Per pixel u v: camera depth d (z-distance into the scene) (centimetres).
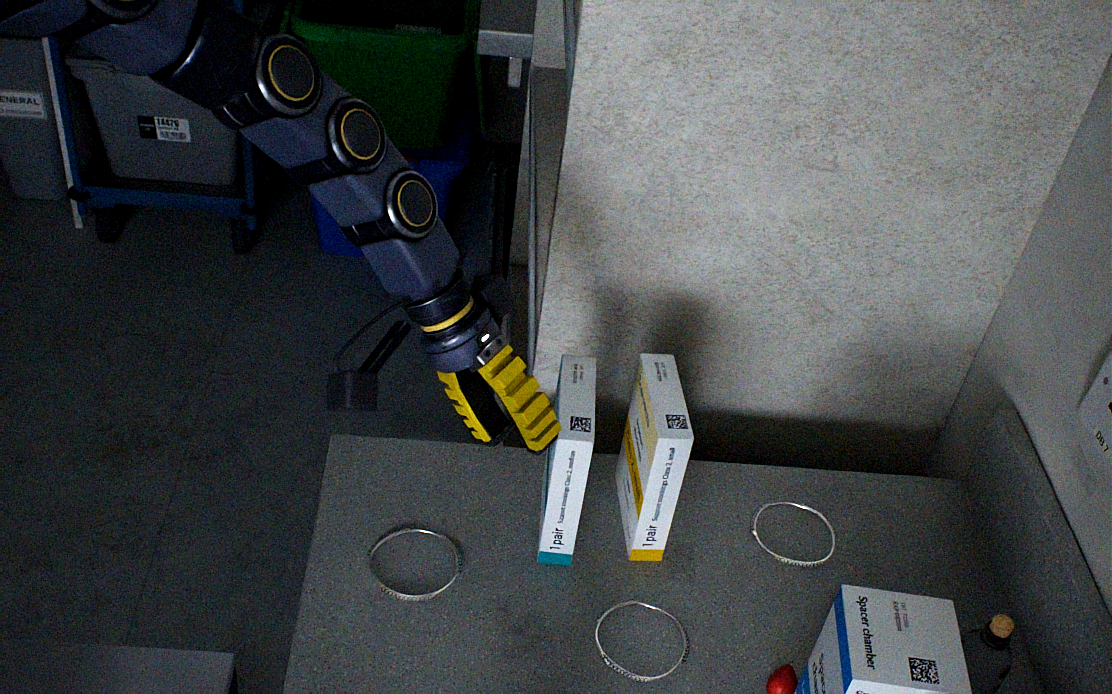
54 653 85.6
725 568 96.5
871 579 97.2
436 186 263.0
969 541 101.6
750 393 114.3
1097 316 90.4
